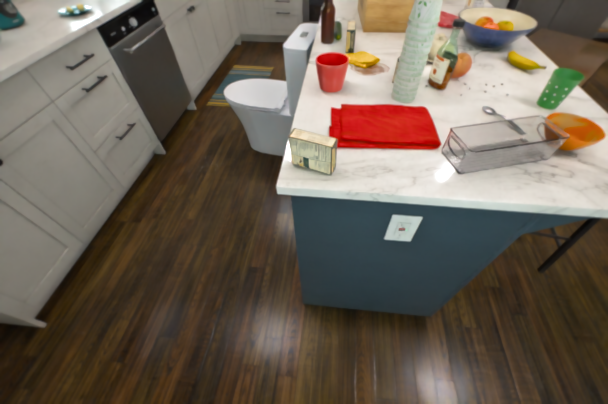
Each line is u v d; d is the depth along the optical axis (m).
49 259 1.293
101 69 1.488
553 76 0.791
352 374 1.161
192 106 2.471
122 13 1.605
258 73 2.952
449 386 1.132
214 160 2.048
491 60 1.069
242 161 2.039
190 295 1.384
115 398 1.111
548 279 1.432
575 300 1.360
